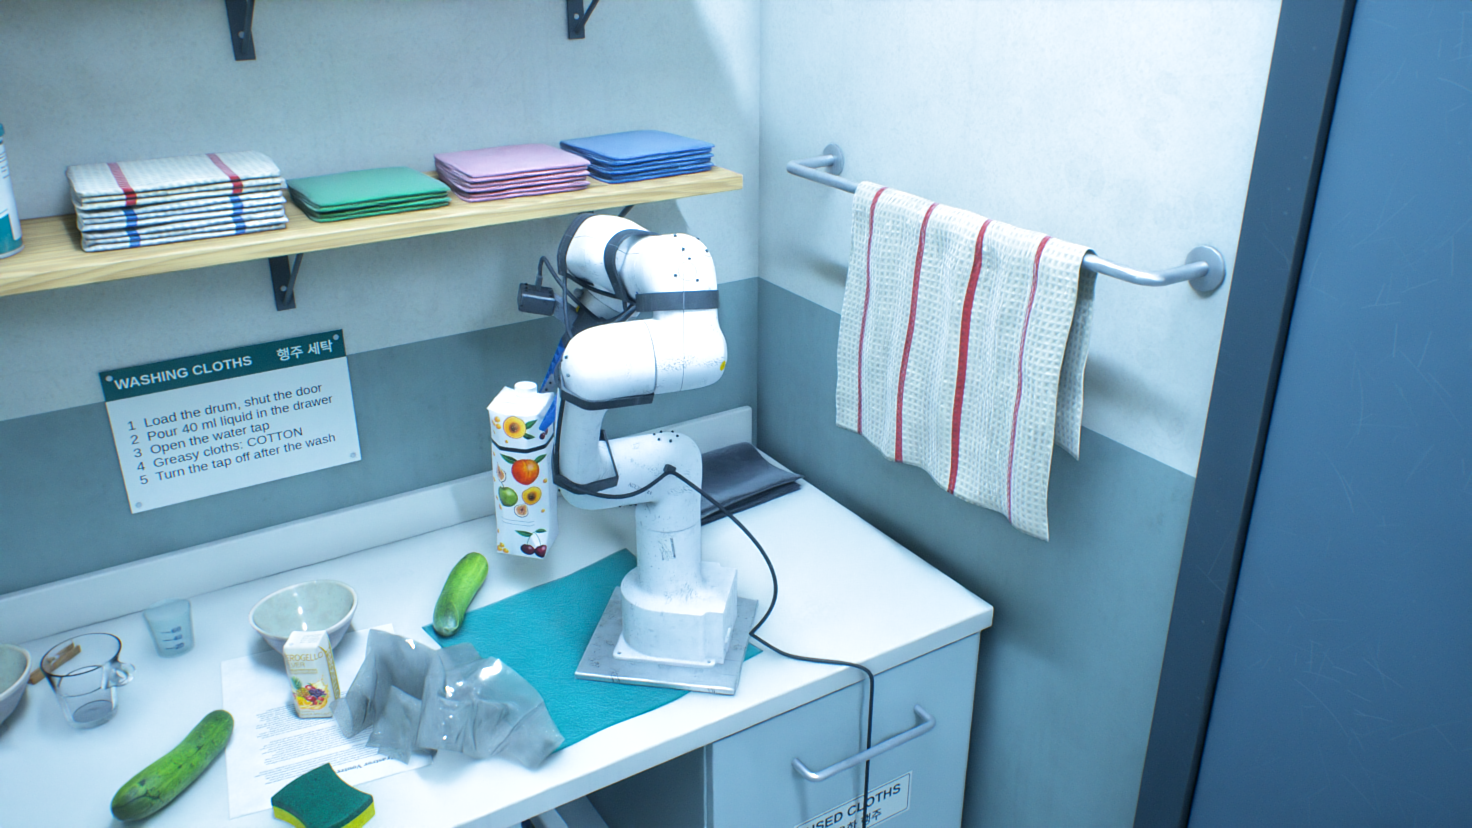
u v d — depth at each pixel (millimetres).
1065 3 1271
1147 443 1306
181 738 1320
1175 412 1264
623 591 1444
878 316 1505
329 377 1596
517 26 1573
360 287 1580
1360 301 1041
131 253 1207
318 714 1346
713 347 1210
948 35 1435
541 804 1249
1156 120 1204
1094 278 1229
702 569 1491
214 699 1384
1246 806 1275
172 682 1415
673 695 1388
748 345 1974
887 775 1572
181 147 1403
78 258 1190
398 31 1492
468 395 1724
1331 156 1035
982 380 1379
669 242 1204
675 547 1393
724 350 1222
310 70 1452
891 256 1462
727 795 1411
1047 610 1507
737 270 1908
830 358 1805
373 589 1605
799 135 1748
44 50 1296
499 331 1715
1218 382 1173
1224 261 1170
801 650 1474
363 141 1516
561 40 1613
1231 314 1143
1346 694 1139
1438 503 1020
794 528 1760
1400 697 1090
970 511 1596
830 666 1443
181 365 1486
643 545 1405
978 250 1327
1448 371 988
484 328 1700
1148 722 1397
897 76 1531
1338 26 993
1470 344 968
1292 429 1126
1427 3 939
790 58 1725
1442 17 932
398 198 1356
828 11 1625
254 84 1423
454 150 1585
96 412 1455
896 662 1493
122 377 1453
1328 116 1028
